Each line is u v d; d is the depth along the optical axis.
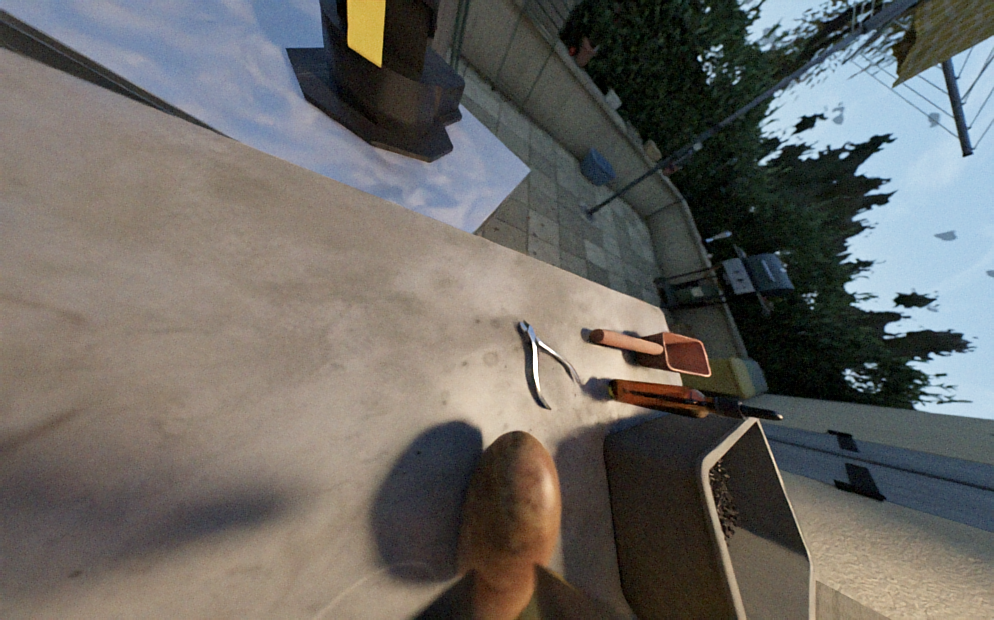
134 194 0.087
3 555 0.057
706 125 2.599
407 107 0.259
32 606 0.057
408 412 0.119
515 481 0.090
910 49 0.723
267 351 0.095
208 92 0.191
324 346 0.107
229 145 0.109
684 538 0.134
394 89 0.239
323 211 0.125
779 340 2.444
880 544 0.342
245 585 0.075
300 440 0.093
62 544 0.061
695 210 3.499
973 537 0.366
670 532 0.141
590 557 0.158
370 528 0.097
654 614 0.142
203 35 0.202
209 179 0.101
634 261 2.745
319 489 0.092
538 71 1.898
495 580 0.076
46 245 0.073
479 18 1.615
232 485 0.080
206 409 0.081
